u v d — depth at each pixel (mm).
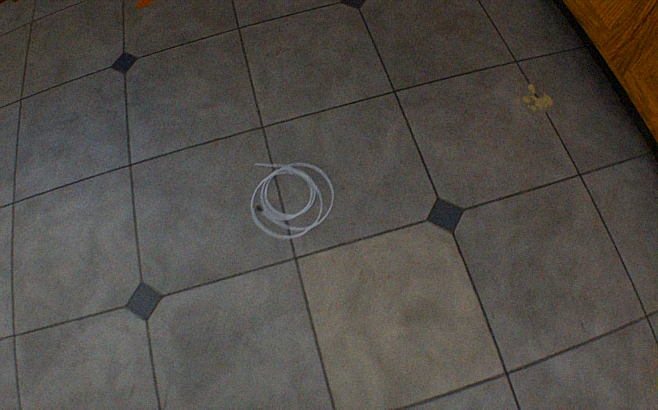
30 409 836
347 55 1141
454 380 825
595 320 848
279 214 974
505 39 1137
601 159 986
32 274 956
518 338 847
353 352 857
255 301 907
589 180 967
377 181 996
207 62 1161
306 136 1053
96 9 1287
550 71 1090
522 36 1139
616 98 1050
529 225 935
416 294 893
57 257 969
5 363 877
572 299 868
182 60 1171
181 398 839
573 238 918
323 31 1179
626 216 928
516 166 991
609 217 930
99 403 840
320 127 1060
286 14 1212
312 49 1156
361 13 1197
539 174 980
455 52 1127
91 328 901
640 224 919
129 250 966
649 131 974
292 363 855
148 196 1015
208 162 1041
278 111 1085
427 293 893
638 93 880
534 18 1164
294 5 1225
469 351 844
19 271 961
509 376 820
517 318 862
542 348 836
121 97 1136
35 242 987
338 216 969
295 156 1033
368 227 955
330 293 904
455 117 1050
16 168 1074
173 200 1007
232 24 1211
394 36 1158
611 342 828
